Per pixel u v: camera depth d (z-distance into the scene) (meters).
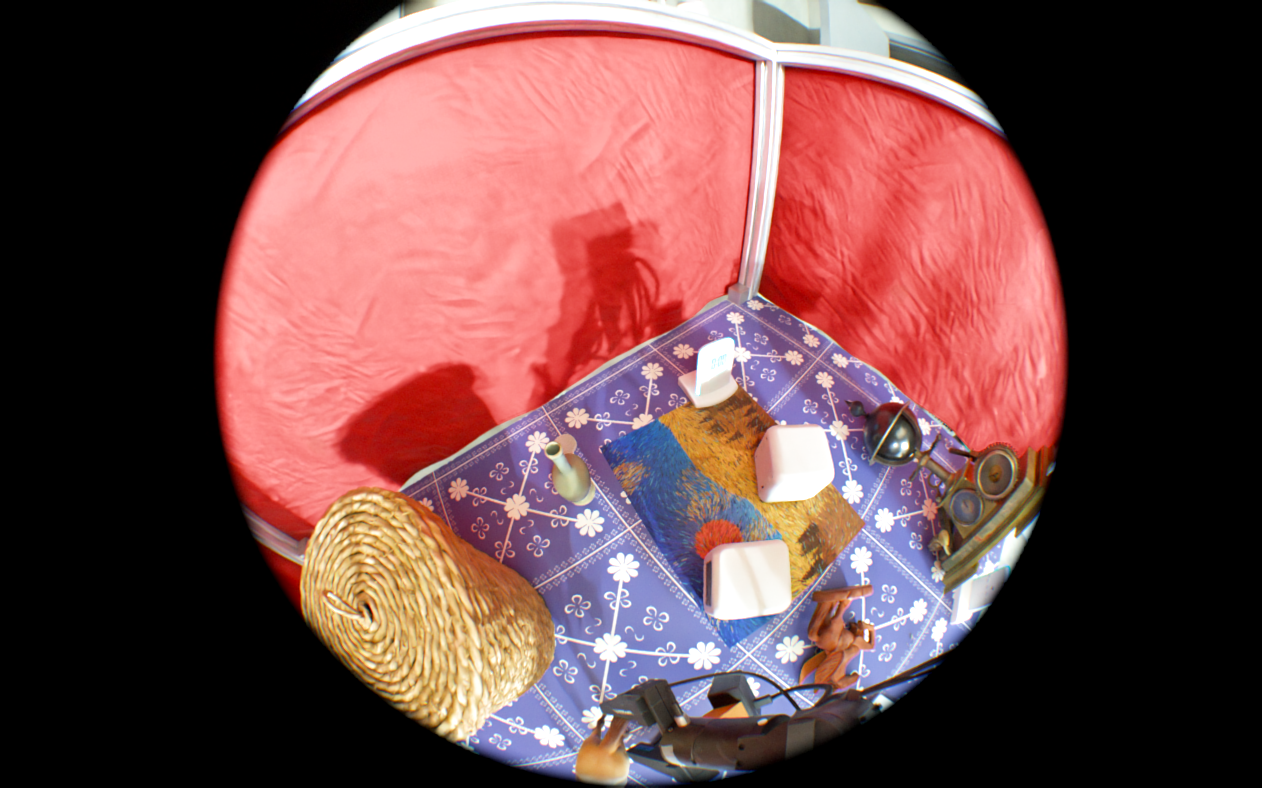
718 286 0.689
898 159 0.288
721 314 0.668
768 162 0.460
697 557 0.331
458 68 0.162
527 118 0.249
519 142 0.262
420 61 0.130
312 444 0.237
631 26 0.198
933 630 0.150
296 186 0.115
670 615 0.278
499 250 0.325
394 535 0.156
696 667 0.223
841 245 0.473
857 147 0.335
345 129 0.126
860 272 0.466
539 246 0.360
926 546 0.259
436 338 0.336
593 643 0.253
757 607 0.216
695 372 0.531
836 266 0.506
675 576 0.315
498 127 0.236
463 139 0.219
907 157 0.272
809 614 0.249
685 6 0.487
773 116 0.391
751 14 0.661
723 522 0.361
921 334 0.399
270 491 0.179
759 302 0.695
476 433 0.466
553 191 0.328
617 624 0.272
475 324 0.360
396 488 0.385
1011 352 0.230
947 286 0.318
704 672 0.217
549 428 0.485
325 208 0.157
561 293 0.426
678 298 0.594
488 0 0.101
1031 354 0.186
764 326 0.633
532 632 0.204
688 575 0.314
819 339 0.596
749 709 0.122
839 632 0.194
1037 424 0.174
